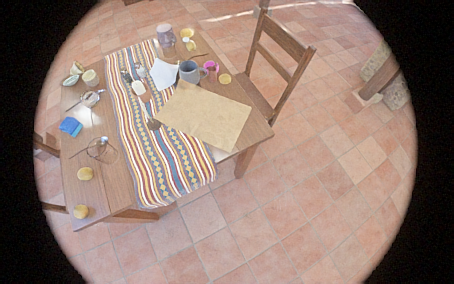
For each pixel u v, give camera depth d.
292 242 1.171
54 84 1.781
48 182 1.287
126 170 0.602
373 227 1.202
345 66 1.969
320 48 2.094
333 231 1.200
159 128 0.675
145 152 0.631
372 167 1.418
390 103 1.681
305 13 2.495
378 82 1.319
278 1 2.632
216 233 1.192
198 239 1.172
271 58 0.940
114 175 0.592
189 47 0.841
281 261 1.119
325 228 1.210
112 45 2.051
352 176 1.382
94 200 0.552
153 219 1.112
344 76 1.889
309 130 1.559
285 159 1.436
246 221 1.229
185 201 1.278
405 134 1.583
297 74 0.817
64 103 0.727
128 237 1.157
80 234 1.138
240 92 0.761
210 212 1.250
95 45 2.070
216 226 1.211
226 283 1.058
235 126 0.686
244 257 1.131
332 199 1.303
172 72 0.754
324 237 1.183
